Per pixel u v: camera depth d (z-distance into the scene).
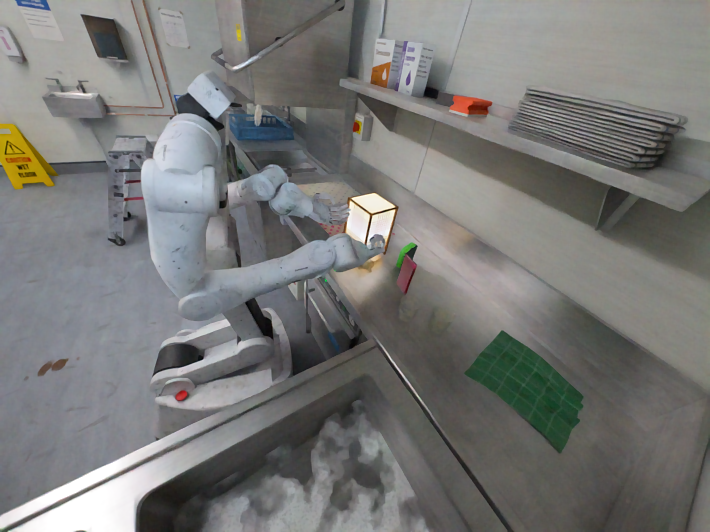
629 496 0.552
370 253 0.791
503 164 0.950
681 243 0.633
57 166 2.845
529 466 0.601
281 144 2.196
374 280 1.028
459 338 0.865
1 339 1.436
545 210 0.871
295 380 0.665
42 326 1.530
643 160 0.519
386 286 1.011
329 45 1.315
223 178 0.616
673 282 0.661
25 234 2.094
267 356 1.119
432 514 0.612
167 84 2.888
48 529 0.421
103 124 2.840
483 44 0.901
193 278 0.518
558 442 0.650
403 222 1.414
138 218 2.485
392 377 0.723
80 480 0.464
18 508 0.426
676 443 0.583
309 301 1.457
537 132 0.649
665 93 0.595
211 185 0.432
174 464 0.511
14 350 1.402
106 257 2.034
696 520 0.427
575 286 0.853
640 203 0.676
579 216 0.796
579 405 0.720
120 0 2.392
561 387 0.775
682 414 0.658
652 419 0.726
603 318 0.809
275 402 0.628
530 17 0.771
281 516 0.585
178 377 1.014
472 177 1.069
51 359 1.397
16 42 2.216
